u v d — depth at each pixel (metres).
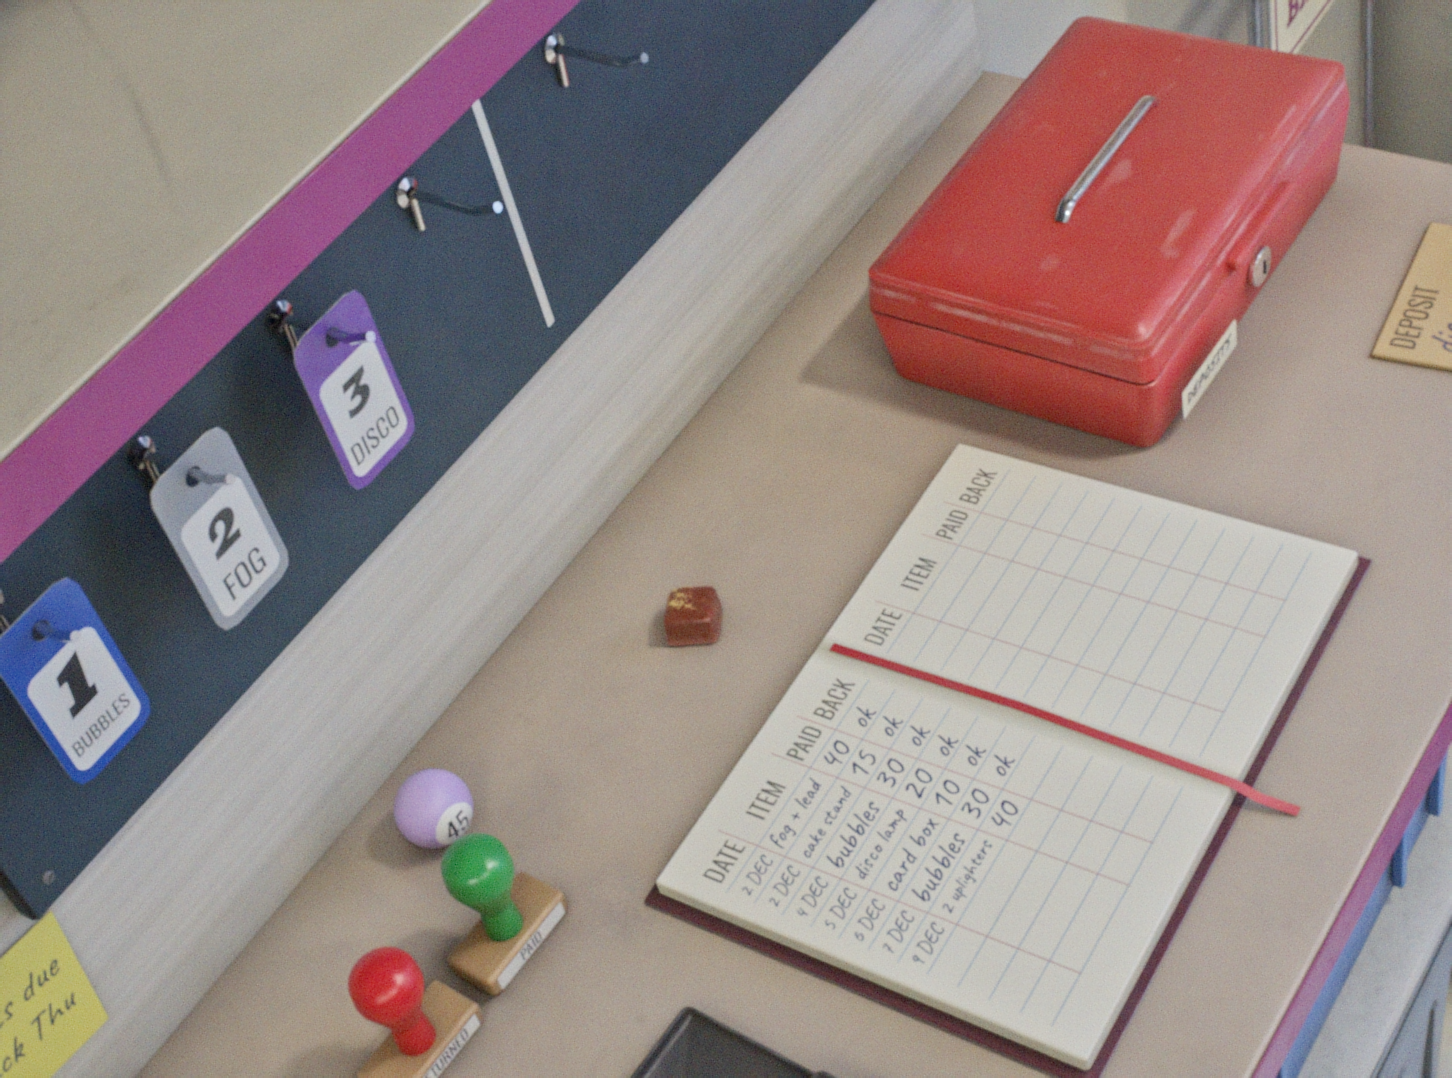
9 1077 0.935
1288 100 1.181
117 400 0.513
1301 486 1.102
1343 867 0.948
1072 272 1.122
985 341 1.217
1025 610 1.067
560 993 0.987
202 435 0.862
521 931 0.995
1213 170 1.154
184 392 0.889
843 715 1.046
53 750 0.844
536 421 1.111
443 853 1.056
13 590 0.845
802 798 1.017
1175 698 1.012
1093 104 1.214
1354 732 0.995
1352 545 1.069
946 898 0.964
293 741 1.027
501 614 1.134
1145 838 0.964
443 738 1.106
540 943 1.007
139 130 0.572
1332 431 1.123
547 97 1.024
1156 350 1.090
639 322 1.160
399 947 1.023
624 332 1.151
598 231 1.086
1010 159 1.196
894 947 0.952
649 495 1.195
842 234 1.307
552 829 1.052
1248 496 1.105
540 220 1.046
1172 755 0.991
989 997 0.926
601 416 1.156
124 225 0.543
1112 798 0.982
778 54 1.172
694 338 1.208
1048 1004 0.918
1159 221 1.135
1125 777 0.988
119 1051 0.989
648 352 1.175
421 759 1.100
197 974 1.018
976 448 1.149
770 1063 0.937
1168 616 1.046
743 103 1.159
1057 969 0.928
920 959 0.945
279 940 1.041
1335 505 1.089
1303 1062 1.327
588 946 1.002
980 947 0.943
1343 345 1.163
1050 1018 0.913
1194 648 1.030
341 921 1.041
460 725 1.110
